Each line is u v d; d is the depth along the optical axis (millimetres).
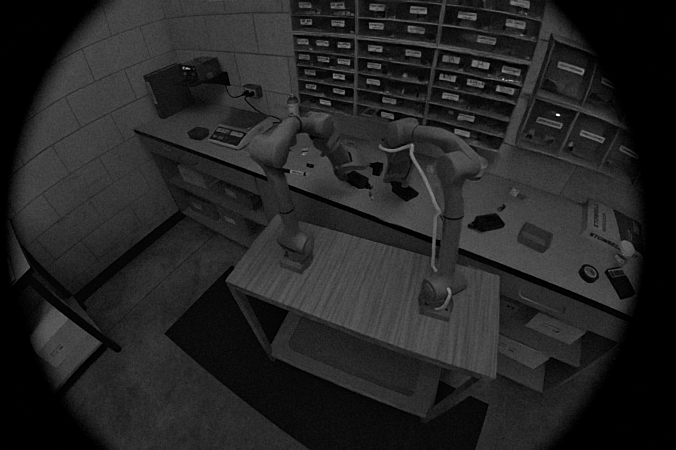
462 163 561
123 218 1915
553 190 1105
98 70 1426
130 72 1594
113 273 1974
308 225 1106
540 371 1306
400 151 788
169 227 2295
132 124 1738
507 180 1179
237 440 1257
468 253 924
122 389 1415
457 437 1217
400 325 804
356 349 1318
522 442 1157
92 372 1472
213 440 1255
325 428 1287
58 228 1536
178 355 1563
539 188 1136
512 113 927
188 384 1447
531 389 1332
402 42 941
